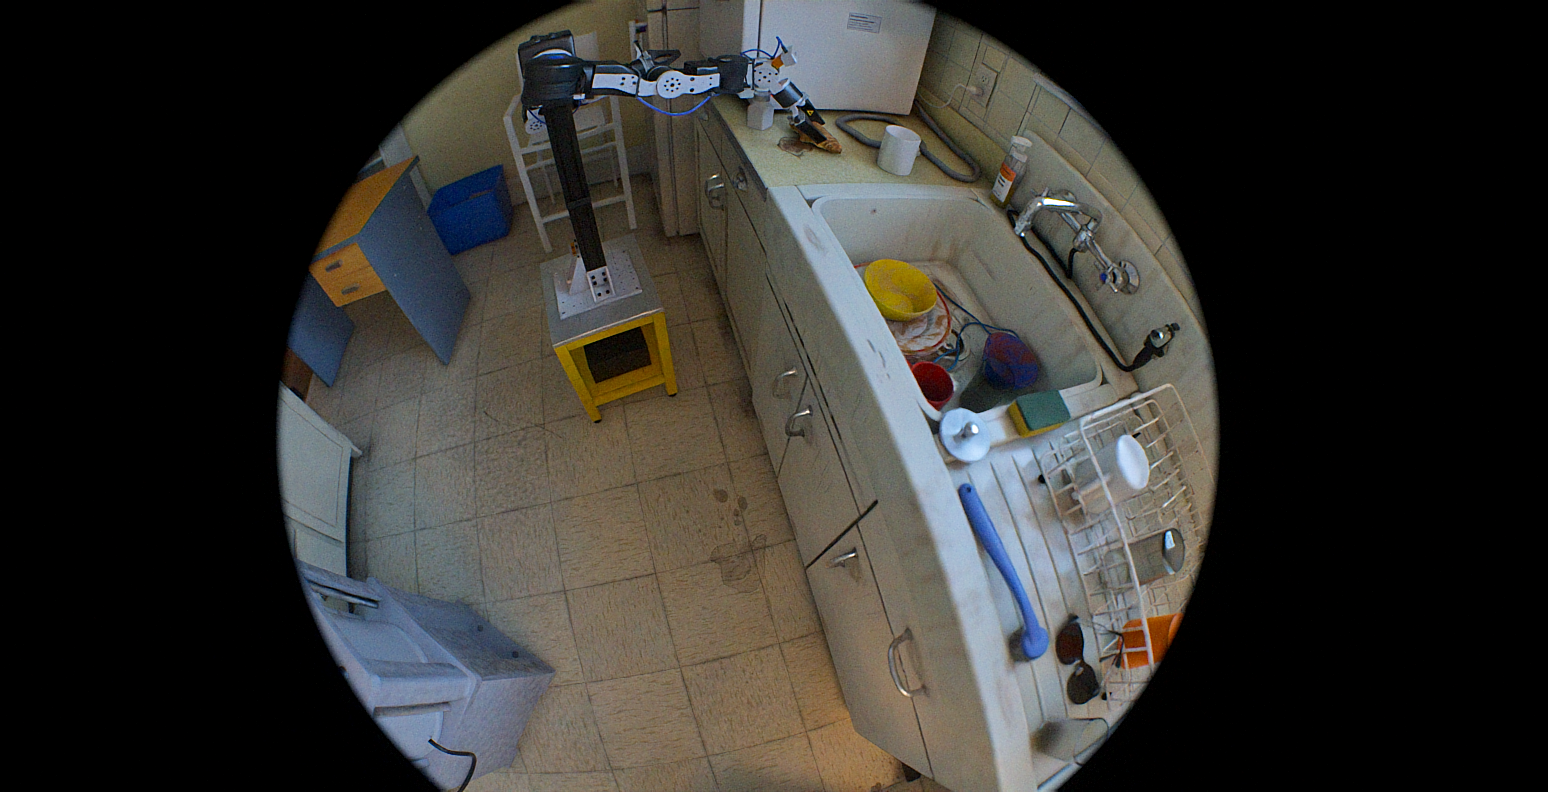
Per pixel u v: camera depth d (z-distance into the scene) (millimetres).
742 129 869
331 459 1161
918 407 554
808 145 845
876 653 769
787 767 1078
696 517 1416
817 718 1152
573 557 1336
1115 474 420
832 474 832
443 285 1533
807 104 801
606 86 571
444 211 1654
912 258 928
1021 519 507
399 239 1154
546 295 1190
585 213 958
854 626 881
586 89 559
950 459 531
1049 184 670
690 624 1270
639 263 1250
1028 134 656
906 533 543
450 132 1516
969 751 418
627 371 1453
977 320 869
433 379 1598
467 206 1698
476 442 1486
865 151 852
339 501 1168
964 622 438
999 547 464
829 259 662
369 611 749
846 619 931
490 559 1307
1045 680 413
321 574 576
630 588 1306
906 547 550
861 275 869
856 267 871
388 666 507
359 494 1351
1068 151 598
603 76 550
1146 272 514
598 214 2054
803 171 789
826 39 727
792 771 1072
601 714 1124
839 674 1092
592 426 1535
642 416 1560
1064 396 580
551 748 1051
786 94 723
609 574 1321
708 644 1246
